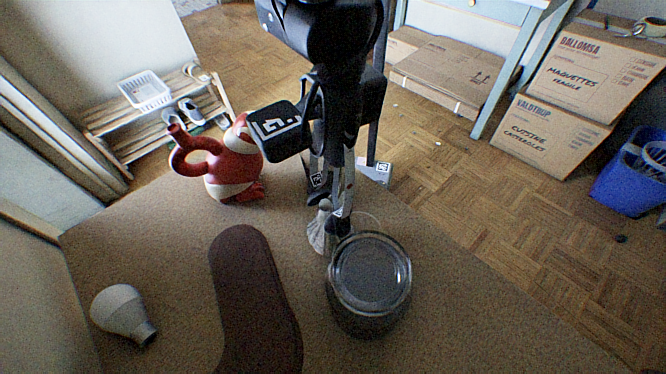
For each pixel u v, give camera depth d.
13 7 1.119
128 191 1.535
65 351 0.395
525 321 0.404
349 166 0.300
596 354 0.376
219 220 0.531
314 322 0.415
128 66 1.498
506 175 1.488
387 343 0.394
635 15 1.305
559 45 1.148
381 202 0.539
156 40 1.521
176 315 0.430
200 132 1.778
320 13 0.189
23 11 1.143
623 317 1.055
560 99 1.259
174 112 1.671
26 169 1.136
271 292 0.440
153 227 0.527
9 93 1.013
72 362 0.392
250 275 0.458
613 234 1.259
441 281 0.443
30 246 0.486
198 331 0.414
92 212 1.421
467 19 1.851
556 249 1.228
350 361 0.383
